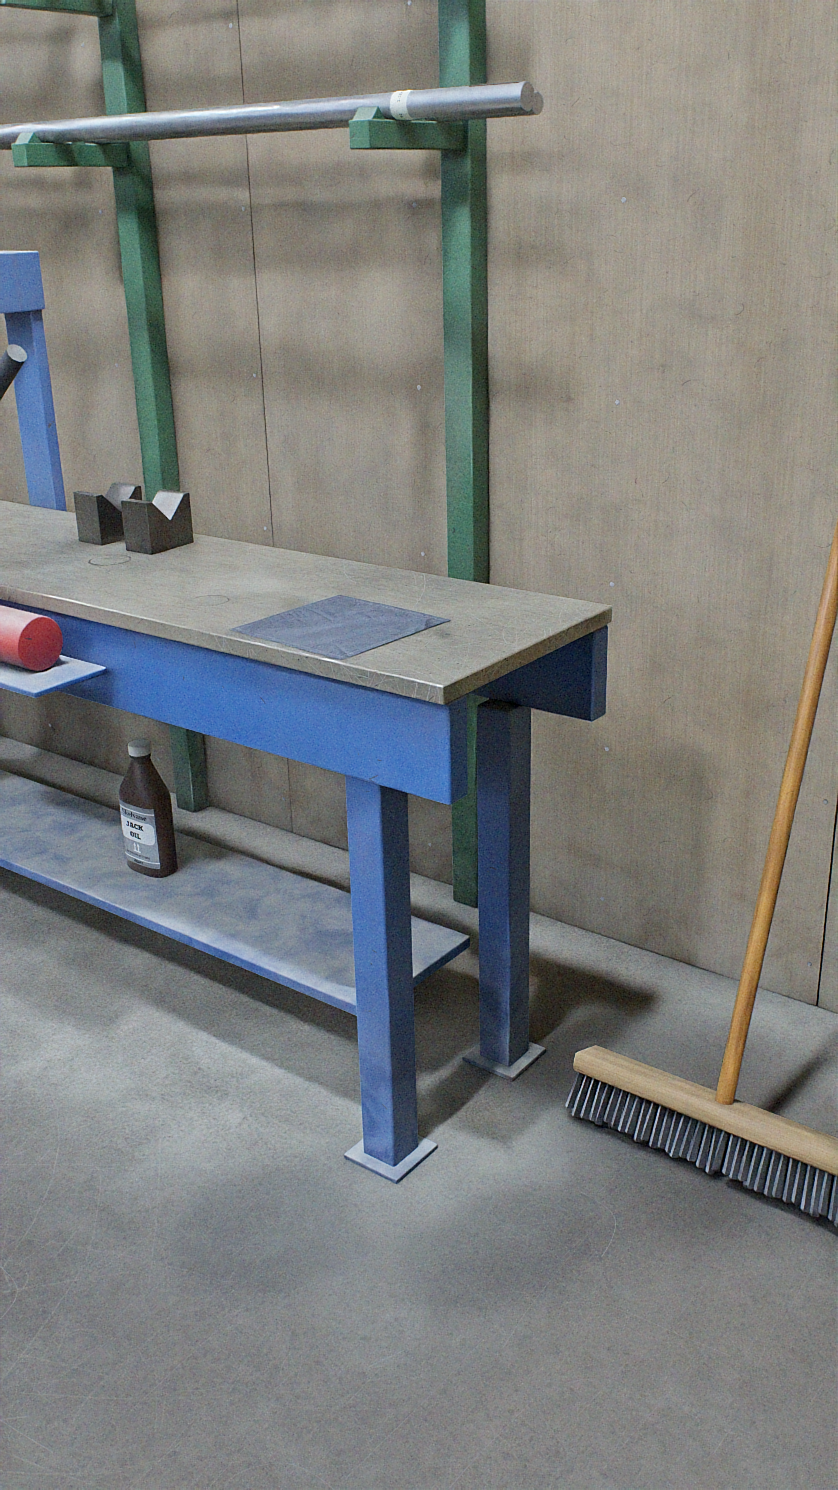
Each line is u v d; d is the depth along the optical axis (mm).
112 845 2492
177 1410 1589
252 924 2207
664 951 2498
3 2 2352
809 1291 1736
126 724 3274
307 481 2667
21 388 2518
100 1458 1531
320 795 2933
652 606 2282
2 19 2775
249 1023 2333
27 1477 1510
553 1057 2219
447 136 2126
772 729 2218
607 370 2194
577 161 2111
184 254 2675
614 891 2525
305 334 2552
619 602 2319
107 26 2540
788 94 1889
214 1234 1858
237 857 2434
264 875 2367
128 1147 2034
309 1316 1718
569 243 2163
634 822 2446
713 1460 1509
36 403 2505
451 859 2755
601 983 2423
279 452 2688
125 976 2485
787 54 1873
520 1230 1851
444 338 2303
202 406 2777
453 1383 1615
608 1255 1803
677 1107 1943
